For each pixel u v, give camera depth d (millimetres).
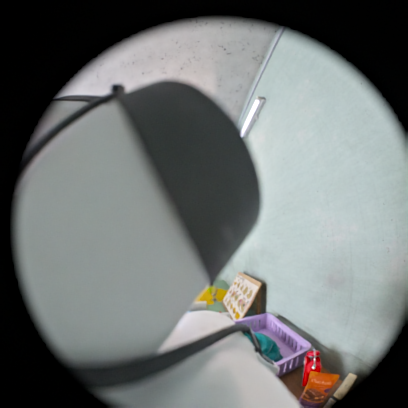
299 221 521
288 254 597
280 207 658
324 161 351
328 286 349
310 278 442
